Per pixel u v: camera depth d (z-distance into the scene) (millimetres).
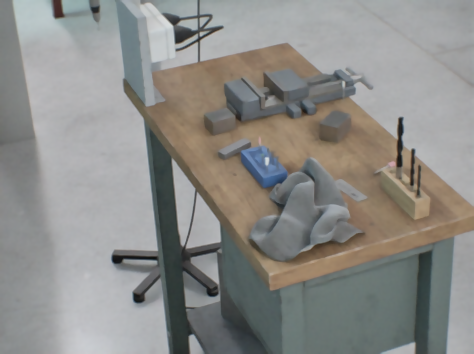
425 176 1976
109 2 5014
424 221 1853
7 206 3554
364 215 1877
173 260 2581
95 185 3641
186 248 3304
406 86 4152
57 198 3582
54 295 3133
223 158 2061
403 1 4862
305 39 4562
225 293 2644
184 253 3184
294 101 2209
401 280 1978
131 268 3229
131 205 3524
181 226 3407
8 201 3580
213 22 4760
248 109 2162
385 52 4418
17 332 2997
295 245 1791
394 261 1947
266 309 2007
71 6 4995
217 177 2007
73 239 3373
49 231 3417
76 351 2917
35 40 4685
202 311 2721
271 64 2405
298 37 4583
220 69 2396
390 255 1873
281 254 1776
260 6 4889
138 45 2195
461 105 4001
